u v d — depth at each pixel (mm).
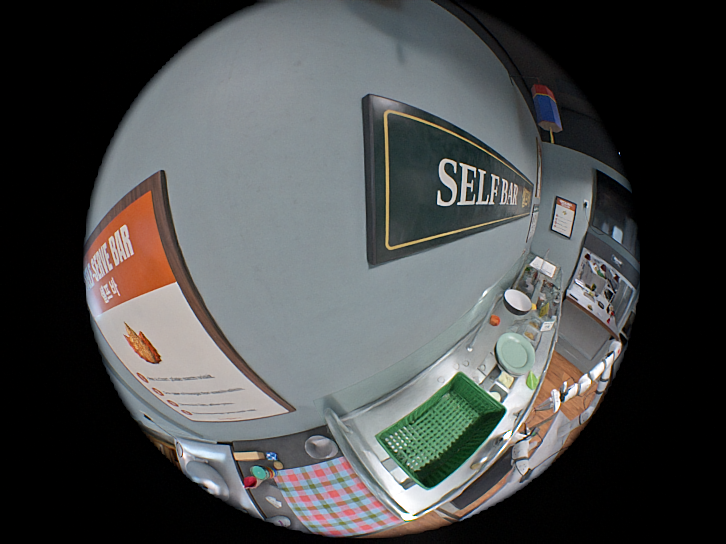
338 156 197
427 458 161
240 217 169
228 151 129
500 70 235
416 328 484
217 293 182
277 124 143
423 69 172
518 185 524
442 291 471
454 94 224
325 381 383
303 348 297
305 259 233
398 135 198
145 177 65
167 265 118
